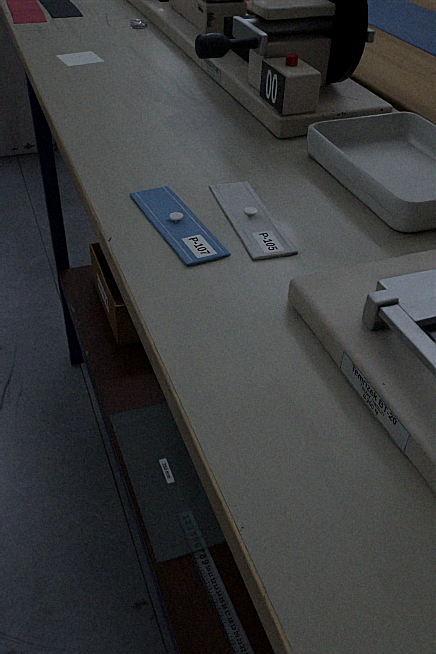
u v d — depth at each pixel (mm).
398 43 1011
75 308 1361
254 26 628
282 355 391
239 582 888
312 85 630
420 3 1234
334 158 566
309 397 363
